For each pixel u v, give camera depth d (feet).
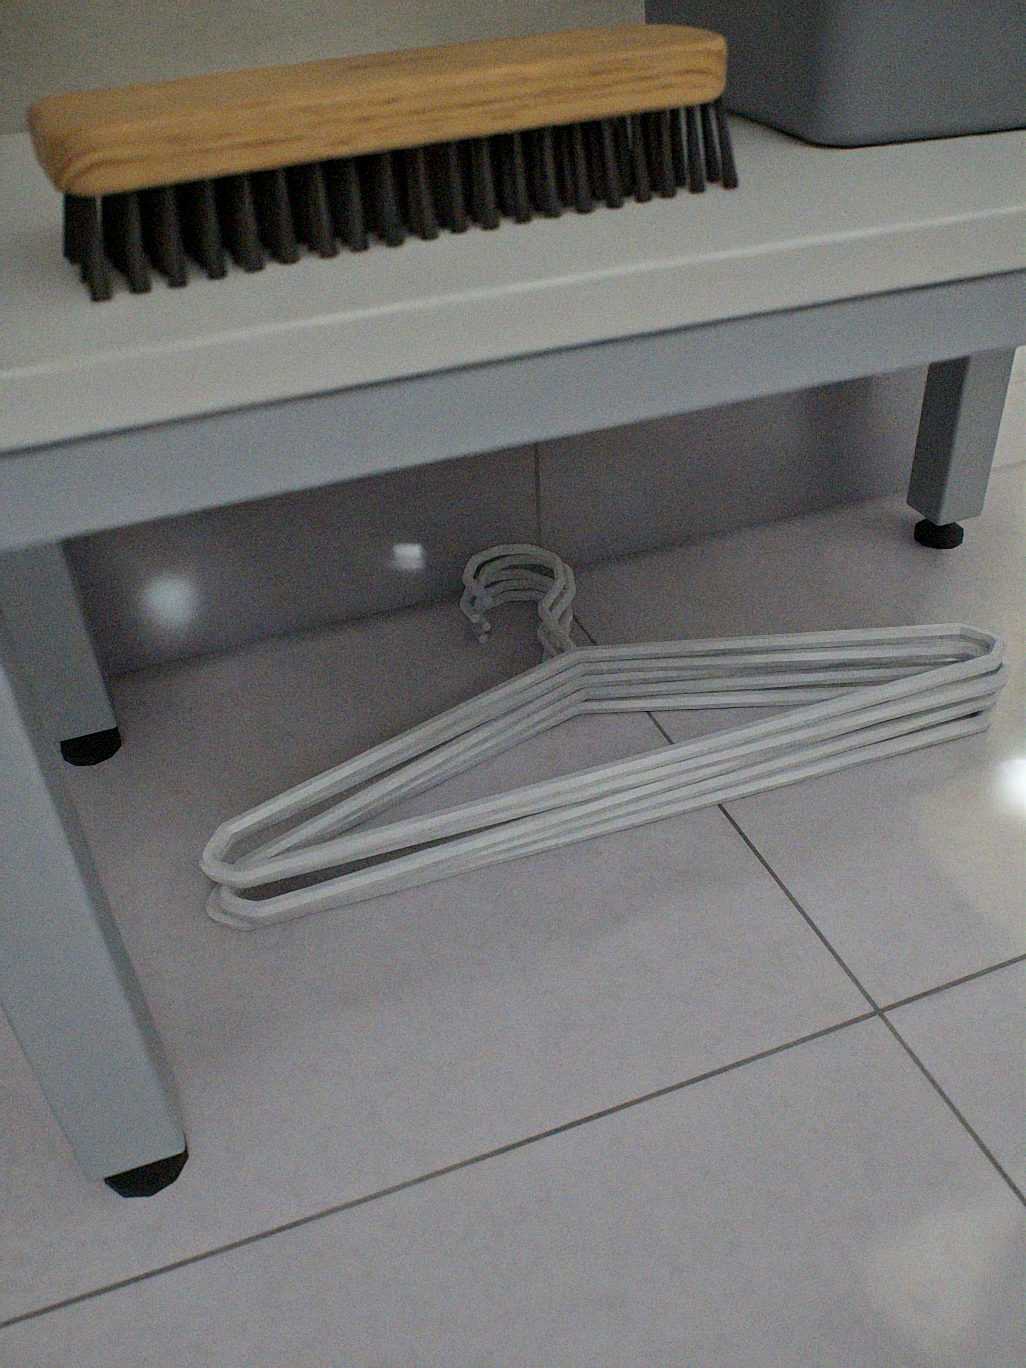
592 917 1.677
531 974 1.599
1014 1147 1.355
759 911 1.672
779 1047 1.485
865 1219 1.295
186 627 2.221
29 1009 1.123
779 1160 1.359
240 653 2.260
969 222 1.013
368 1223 1.320
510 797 1.691
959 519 2.408
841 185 1.104
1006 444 2.843
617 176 1.053
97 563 2.086
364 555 2.272
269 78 0.964
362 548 2.261
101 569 2.095
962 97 1.214
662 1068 1.469
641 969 1.597
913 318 1.060
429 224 0.999
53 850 1.030
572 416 0.992
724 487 2.488
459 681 2.154
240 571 2.196
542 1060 1.487
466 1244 1.295
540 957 1.623
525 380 0.958
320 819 1.751
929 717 1.928
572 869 1.756
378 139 0.937
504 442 0.983
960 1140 1.367
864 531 2.530
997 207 1.025
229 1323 1.234
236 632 2.266
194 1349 1.213
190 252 1.012
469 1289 1.254
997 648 1.929
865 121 1.199
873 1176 1.336
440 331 0.899
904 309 1.051
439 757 1.860
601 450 2.329
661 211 1.054
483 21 1.811
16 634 1.816
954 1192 1.315
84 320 0.884
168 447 0.884
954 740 1.954
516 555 2.303
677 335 0.985
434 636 2.276
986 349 1.111
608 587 2.392
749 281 0.970
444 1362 1.193
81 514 0.888
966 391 2.223
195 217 0.972
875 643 1.991
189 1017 1.565
